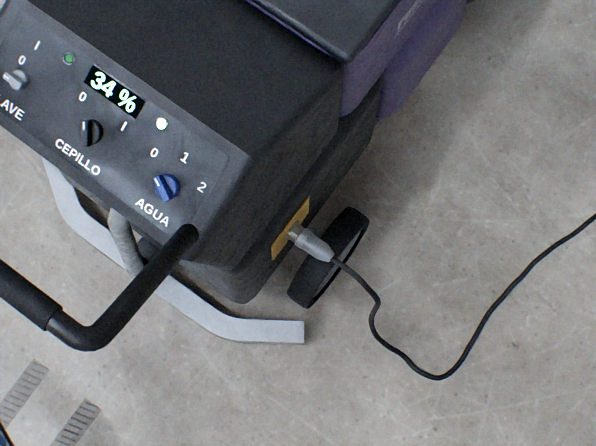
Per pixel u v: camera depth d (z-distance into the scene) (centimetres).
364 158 245.4
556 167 245.2
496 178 244.6
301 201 197.3
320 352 236.5
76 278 239.6
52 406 233.9
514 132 246.8
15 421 233.1
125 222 194.0
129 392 234.6
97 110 158.5
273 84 162.9
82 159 160.3
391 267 240.4
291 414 233.8
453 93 248.6
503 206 243.3
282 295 239.1
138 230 215.9
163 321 237.8
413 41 199.6
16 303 136.0
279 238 198.0
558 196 243.8
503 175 244.7
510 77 249.5
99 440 232.4
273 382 235.2
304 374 235.6
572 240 241.8
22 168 244.7
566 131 246.9
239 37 166.4
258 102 160.0
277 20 170.8
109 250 235.1
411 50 199.9
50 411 233.6
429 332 237.5
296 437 232.8
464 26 252.0
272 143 157.4
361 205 243.2
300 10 168.5
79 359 236.0
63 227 242.0
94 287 239.2
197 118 155.0
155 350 236.5
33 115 161.2
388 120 247.2
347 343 237.0
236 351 236.5
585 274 240.2
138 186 158.8
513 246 241.4
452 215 242.8
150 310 238.3
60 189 237.9
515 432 233.1
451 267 240.4
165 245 152.6
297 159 177.7
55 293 238.9
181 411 233.8
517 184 244.3
